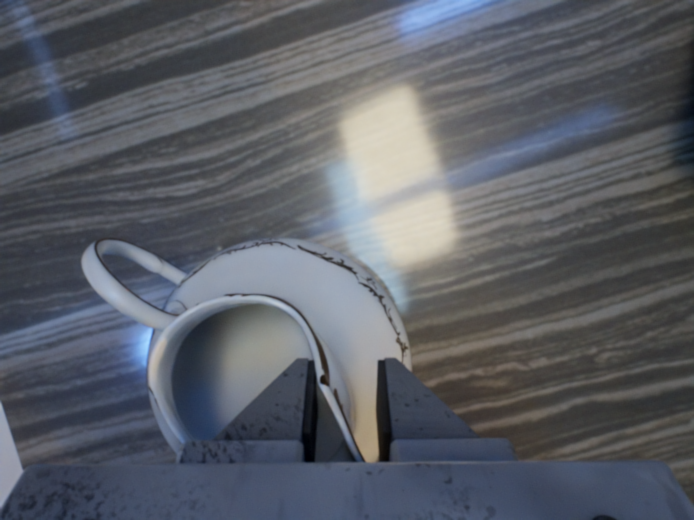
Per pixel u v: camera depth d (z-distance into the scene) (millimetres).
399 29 230
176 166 238
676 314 226
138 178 239
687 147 224
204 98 236
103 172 240
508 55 227
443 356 233
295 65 233
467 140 229
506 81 227
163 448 242
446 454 114
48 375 244
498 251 230
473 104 229
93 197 240
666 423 228
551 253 229
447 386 233
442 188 231
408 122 231
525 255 229
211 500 89
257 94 234
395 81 230
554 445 231
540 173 228
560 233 228
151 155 238
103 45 238
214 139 236
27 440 246
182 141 237
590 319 228
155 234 239
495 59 227
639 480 92
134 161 239
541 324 230
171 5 235
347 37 231
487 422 232
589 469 94
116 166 239
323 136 233
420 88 230
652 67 224
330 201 234
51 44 239
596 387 229
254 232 236
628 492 90
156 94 237
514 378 231
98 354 242
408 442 117
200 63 235
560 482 92
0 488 248
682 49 223
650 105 224
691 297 225
